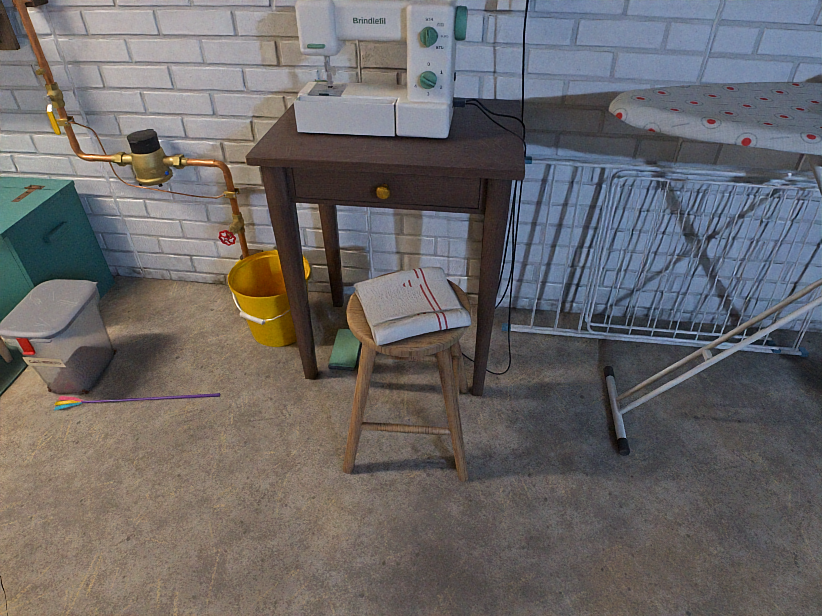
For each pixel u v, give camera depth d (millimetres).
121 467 1438
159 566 1231
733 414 1573
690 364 1734
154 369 1724
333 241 1783
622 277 1812
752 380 1678
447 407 1290
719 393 1637
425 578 1212
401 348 1153
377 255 1890
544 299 1919
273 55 1506
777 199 1569
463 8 1155
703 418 1563
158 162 1656
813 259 1674
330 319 1914
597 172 1596
